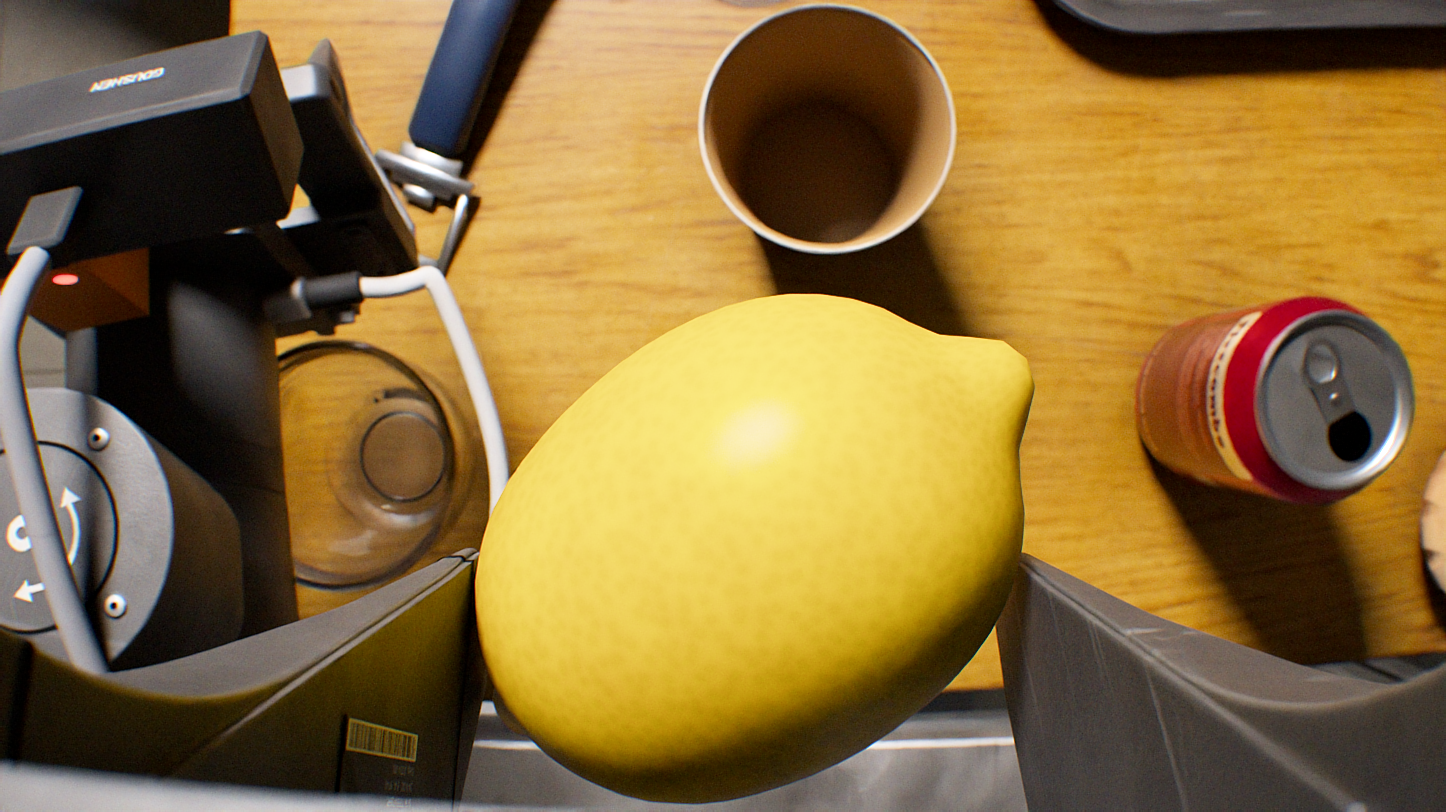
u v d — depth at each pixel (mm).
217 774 77
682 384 129
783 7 479
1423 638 471
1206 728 89
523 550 132
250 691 85
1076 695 122
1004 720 488
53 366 1440
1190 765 91
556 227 479
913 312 476
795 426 123
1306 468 356
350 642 106
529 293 479
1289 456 356
